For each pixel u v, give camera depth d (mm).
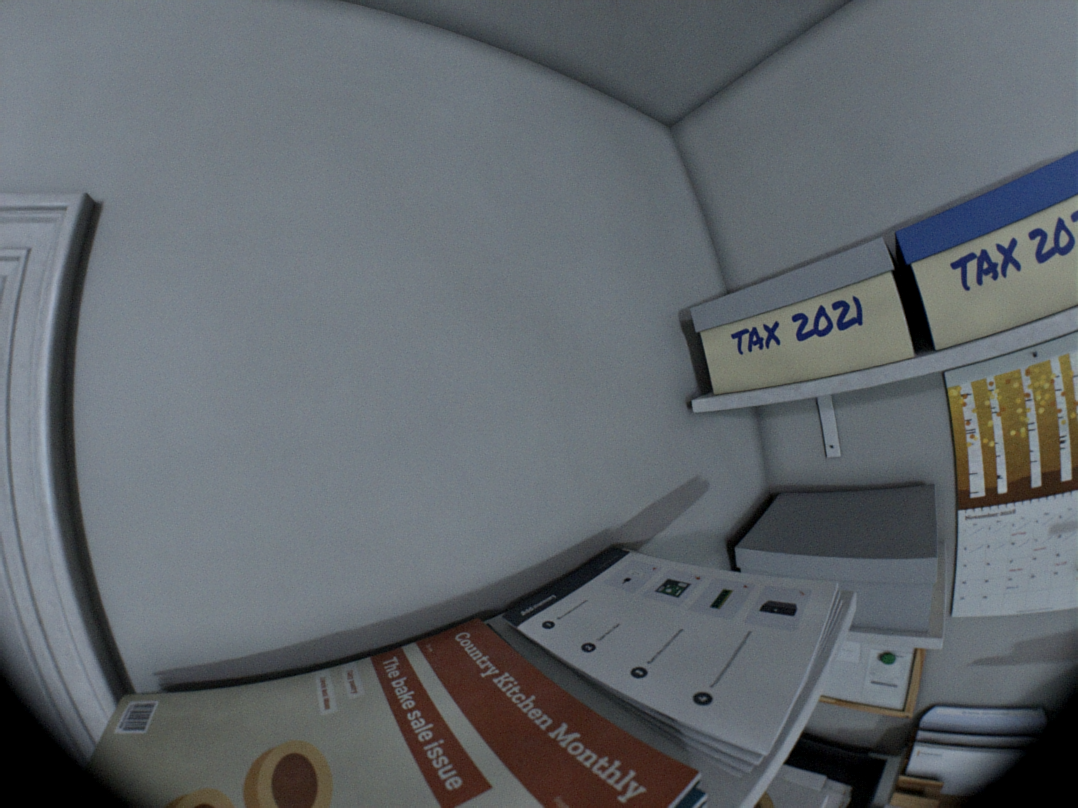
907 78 339
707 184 670
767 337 363
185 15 208
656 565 253
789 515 415
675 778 59
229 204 217
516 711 113
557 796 59
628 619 187
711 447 464
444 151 358
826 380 296
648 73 570
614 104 619
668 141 706
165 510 131
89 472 104
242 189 226
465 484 263
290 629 146
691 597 194
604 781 64
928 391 338
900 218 380
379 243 287
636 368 421
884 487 368
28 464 70
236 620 128
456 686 133
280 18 278
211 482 158
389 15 373
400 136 331
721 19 452
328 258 257
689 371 484
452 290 315
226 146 223
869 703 240
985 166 264
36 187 108
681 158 715
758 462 536
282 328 221
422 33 396
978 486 245
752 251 595
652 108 668
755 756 60
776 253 557
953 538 256
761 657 116
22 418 75
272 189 242
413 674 142
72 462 97
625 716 110
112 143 157
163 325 167
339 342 244
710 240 661
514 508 278
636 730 99
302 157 264
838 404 454
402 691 125
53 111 117
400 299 284
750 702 89
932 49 294
